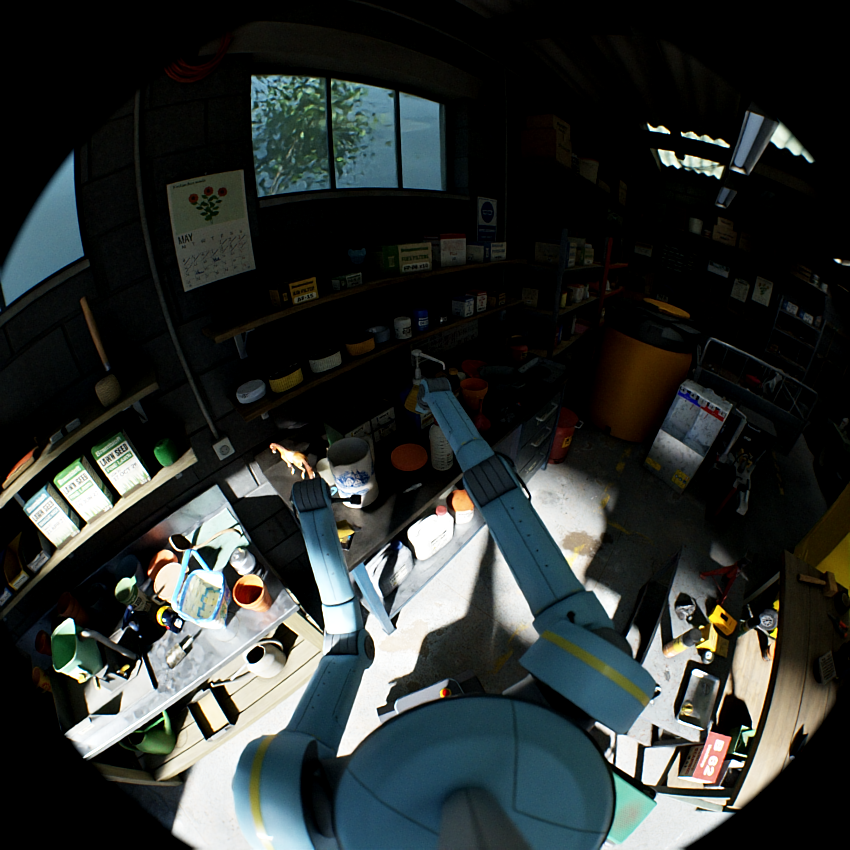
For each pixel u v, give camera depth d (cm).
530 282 218.9
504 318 219.1
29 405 39.0
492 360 205.1
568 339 257.5
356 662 52.1
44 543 41.2
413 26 52.6
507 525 52.3
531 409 158.3
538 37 57.8
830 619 48.7
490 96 107.5
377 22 44.1
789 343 296.0
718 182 246.5
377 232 117.5
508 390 165.5
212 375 93.8
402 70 70.8
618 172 271.5
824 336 232.5
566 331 249.1
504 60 92.3
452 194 132.8
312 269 105.2
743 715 66.1
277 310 83.9
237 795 14.7
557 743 20.8
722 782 42.2
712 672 75.1
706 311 394.2
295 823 13.8
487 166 139.4
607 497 221.4
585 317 318.9
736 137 92.2
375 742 23.0
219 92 37.6
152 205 48.7
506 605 163.1
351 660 51.9
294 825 13.5
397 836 12.9
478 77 93.9
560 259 174.3
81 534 51.2
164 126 33.8
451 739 21.8
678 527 192.4
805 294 232.5
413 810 15.4
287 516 149.5
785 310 262.6
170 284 67.8
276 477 123.5
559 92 137.7
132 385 62.2
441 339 182.2
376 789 17.3
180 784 57.8
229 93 40.2
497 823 8.5
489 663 137.3
